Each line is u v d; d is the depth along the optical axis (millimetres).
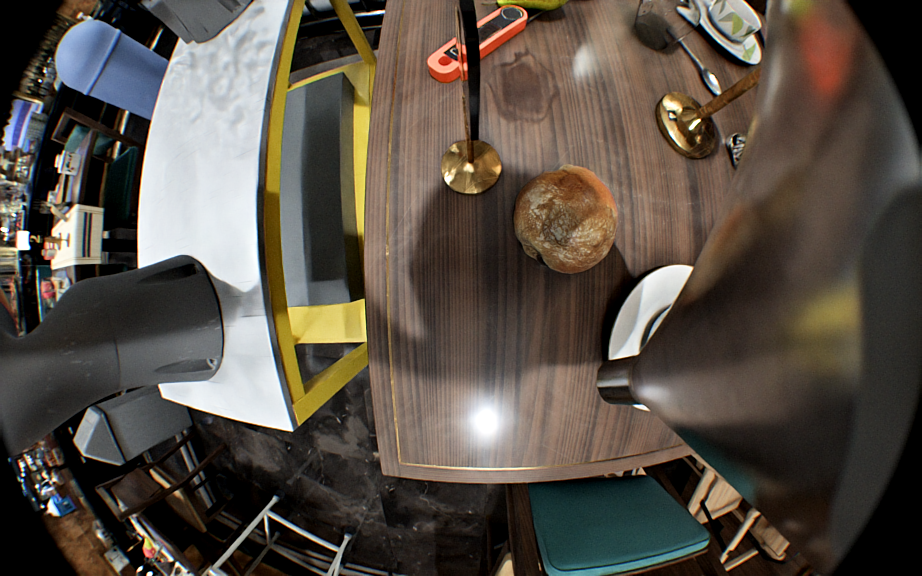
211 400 320
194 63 297
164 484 733
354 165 789
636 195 228
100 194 1204
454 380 253
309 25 888
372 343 259
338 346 1059
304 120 694
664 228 227
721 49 196
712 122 211
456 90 238
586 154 231
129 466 1181
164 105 308
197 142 299
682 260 226
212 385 317
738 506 457
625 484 412
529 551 287
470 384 252
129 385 173
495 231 243
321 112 688
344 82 692
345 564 1113
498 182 240
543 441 249
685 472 880
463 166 230
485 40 215
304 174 702
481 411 253
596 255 192
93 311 131
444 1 231
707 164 216
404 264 251
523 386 248
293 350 348
